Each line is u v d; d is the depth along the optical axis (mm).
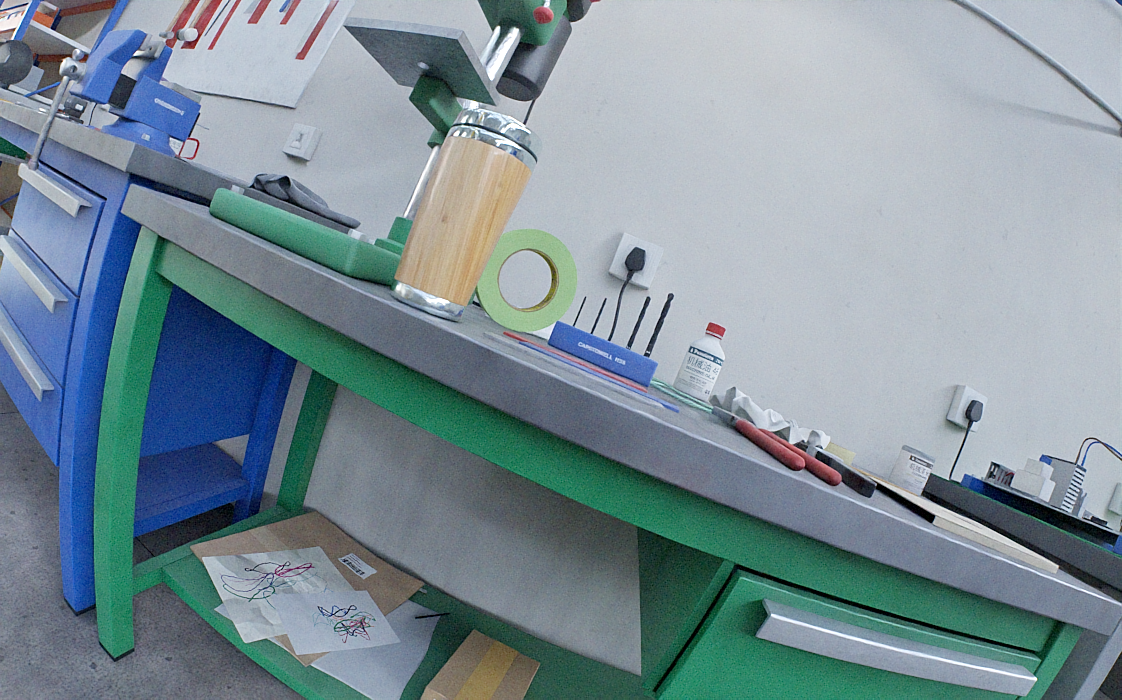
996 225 783
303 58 1108
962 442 761
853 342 864
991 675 246
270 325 418
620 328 956
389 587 888
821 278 879
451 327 359
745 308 910
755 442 404
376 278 461
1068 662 267
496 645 754
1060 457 726
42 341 510
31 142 574
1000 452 774
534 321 619
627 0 957
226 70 1171
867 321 858
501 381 339
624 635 940
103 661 474
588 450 362
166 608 676
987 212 789
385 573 931
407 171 1046
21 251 528
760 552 335
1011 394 772
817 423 876
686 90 933
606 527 953
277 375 997
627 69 957
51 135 498
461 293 395
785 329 894
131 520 512
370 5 1086
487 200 376
